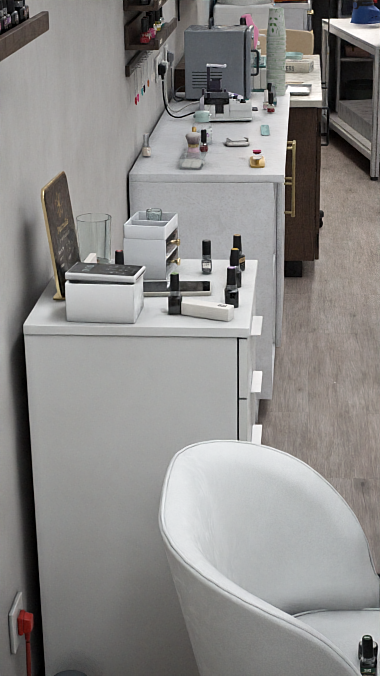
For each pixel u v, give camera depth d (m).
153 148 4.199
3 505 2.313
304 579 2.171
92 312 2.308
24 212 2.450
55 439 2.387
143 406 2.349
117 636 2.522
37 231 2.574
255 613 1.699
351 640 2.074
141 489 2.408
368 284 5.418
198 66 4.963
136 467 2.393
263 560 2.144
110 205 3.554
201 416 2.346
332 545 2.152
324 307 5.148
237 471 2.098
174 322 2.310
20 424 2.444
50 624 2.526
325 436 3.997
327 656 1.714
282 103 4.940
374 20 7.888
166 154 4.110
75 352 2.324
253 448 2.138
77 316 2.314
